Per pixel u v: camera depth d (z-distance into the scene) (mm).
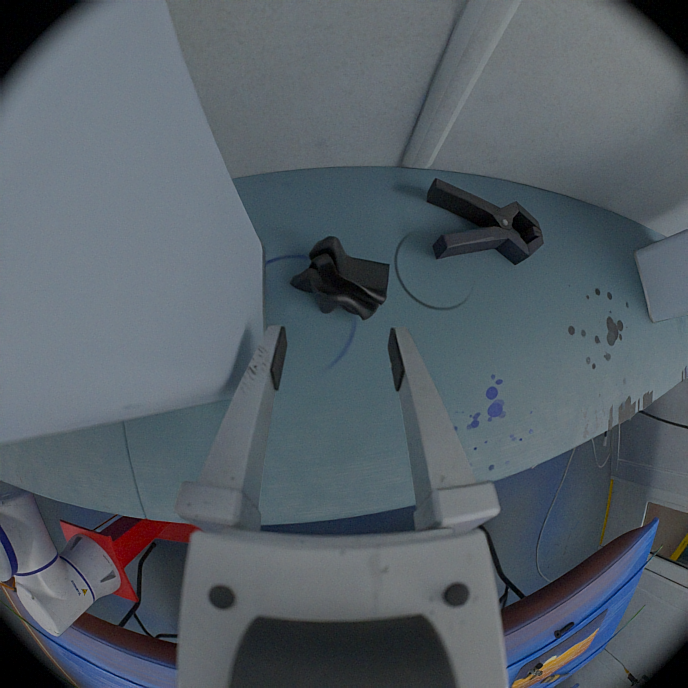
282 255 203
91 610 724
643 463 973
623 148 142
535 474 1159
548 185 240
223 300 110
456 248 198
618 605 365
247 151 179
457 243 193
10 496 211
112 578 371
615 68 62
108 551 406
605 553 430
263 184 207
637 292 254
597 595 359
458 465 83
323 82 125
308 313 201
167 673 228
